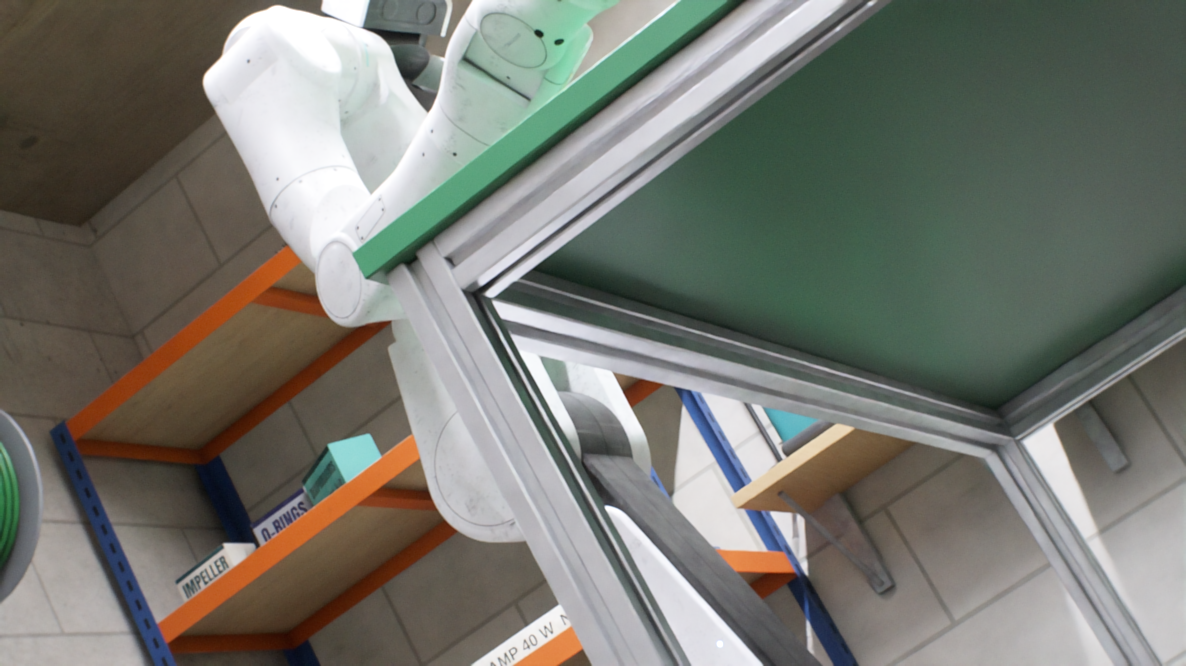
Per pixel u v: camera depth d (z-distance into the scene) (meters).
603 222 1.572
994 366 2.456
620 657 1.368
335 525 3.710
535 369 2.143
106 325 4.298
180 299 4.306
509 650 3.453
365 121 2.246
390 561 4.012
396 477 3.649
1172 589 3.365
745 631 2.037
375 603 4.025
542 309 1.548
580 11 1.684
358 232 1.954
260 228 4.234
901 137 1.709
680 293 1.773
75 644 3.619
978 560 3.510
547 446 1.403
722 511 3.725
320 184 2.031
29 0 3.712
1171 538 3.374
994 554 3.499
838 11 1.350
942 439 2.447
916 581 3.554
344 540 3.799
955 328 2.247
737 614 2.059
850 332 2.086
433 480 2.159
